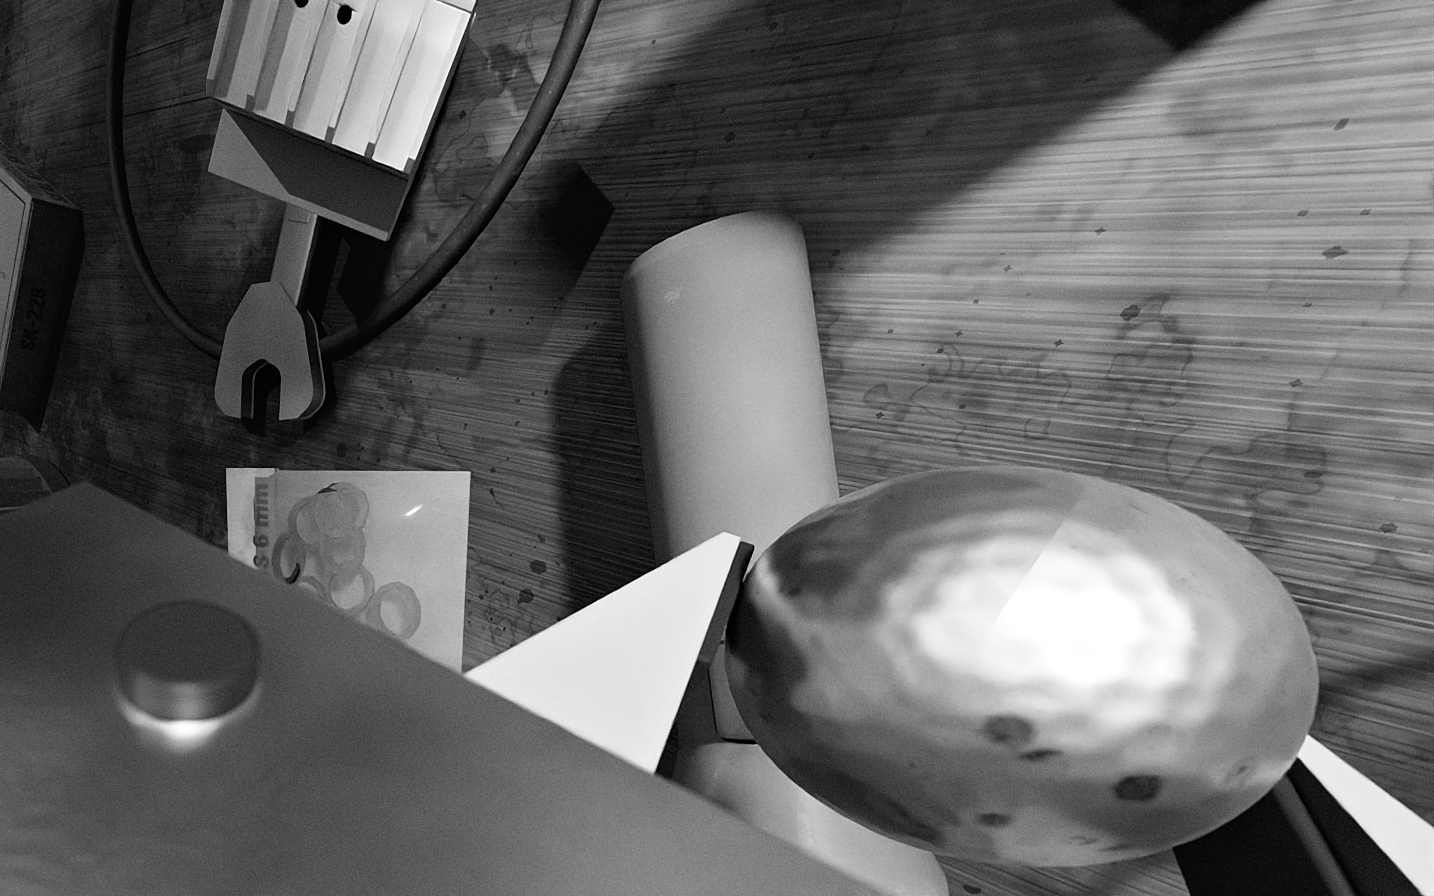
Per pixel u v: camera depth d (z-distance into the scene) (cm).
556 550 21.1
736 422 14.2
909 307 14.7
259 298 26.4
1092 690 5.4
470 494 22.9
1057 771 5.6
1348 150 10.9
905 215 14.6
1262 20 11.3
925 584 6.1
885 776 6.5
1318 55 11.0
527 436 21.2
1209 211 11.9
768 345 14.0
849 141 15.0
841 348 15.6
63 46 35.5
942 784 6.1
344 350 25.7
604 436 19.6
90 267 36.9
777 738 7.4
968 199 13.9
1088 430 13.2
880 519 6.8
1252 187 11.6
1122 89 12.4
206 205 29.7
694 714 15.5
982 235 13.8
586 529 20.3
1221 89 11.6
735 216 14.2
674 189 17.4
